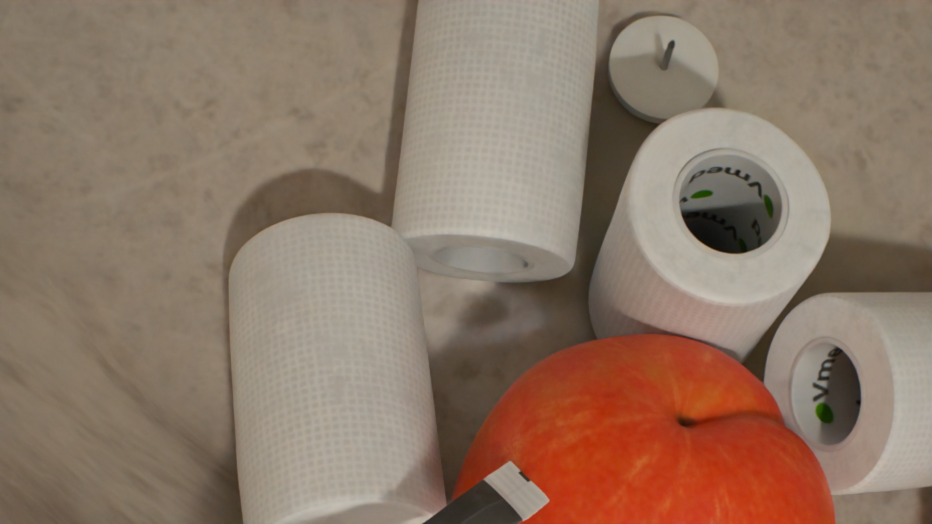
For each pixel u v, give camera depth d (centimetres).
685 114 37.8
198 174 44.2
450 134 40.8
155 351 42.6
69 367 40.3
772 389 40.8
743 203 39.8
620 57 44.8
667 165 37.5
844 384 41.0
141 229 43.6
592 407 36.5
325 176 44.6
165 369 42.5
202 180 44.2
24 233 41.7
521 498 35.8
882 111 45.9
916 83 46.0
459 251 43.5
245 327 39.6
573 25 41.6
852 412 41.1
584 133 42.2
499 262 43.6
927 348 38.1
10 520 34.6
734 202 40.1
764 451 36.7
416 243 41.6
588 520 35.5
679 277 37.1
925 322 38.6
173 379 42.5
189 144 44.2
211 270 43.8
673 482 35.6
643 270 37.9
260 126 44.6
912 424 37.8
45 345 40.3
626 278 39.2
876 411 38.0
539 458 36.3
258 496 37.6
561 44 41.3
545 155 40.9
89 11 43.6
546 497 35.9
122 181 43.7
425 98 41.5
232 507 40.5
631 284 39.1
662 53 44.9
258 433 38.1
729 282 37.2
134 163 43.8
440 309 44.5
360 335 38.6
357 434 37.3
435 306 44.5
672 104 44.7
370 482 36.8
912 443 38.1
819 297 39.2
